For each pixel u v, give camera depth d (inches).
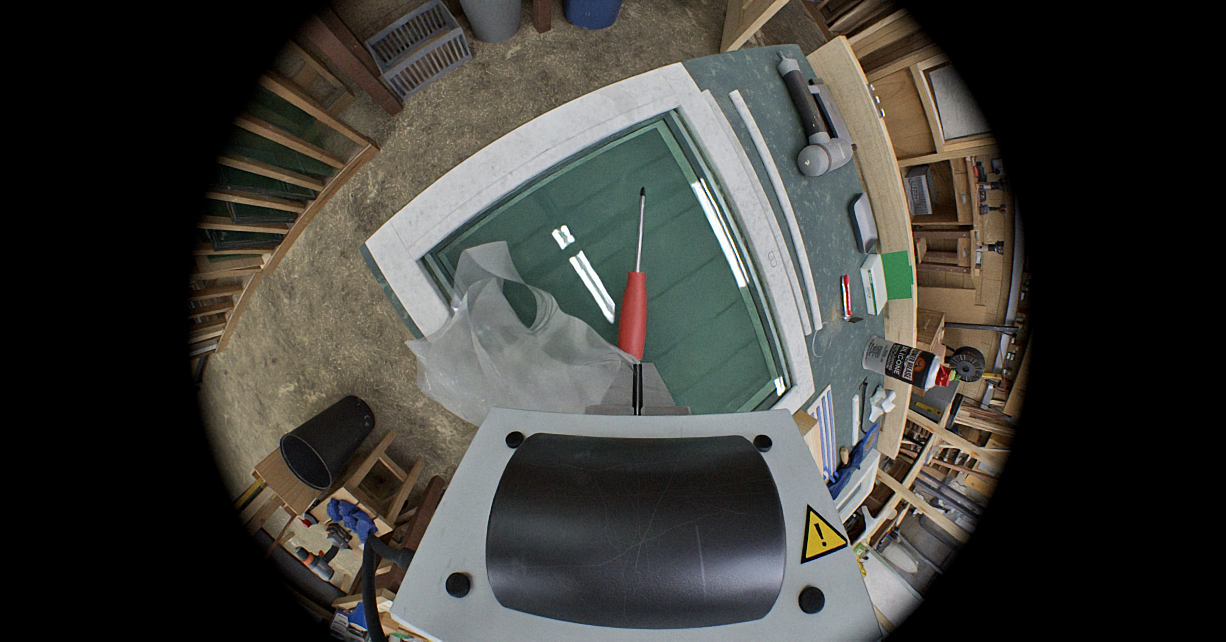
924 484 87.60
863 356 20.85
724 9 40.27
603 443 2.23
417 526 32.79
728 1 39.18
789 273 15.65
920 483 90.73
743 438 2.15
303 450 26.14
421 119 33.86
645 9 37.31
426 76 31.32
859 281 18.61
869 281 17.99
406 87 30.89
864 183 22.02
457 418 45.77
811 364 18.48
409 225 8.64
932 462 83.05
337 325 36.53
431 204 8.72
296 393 35.12
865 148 18.93
